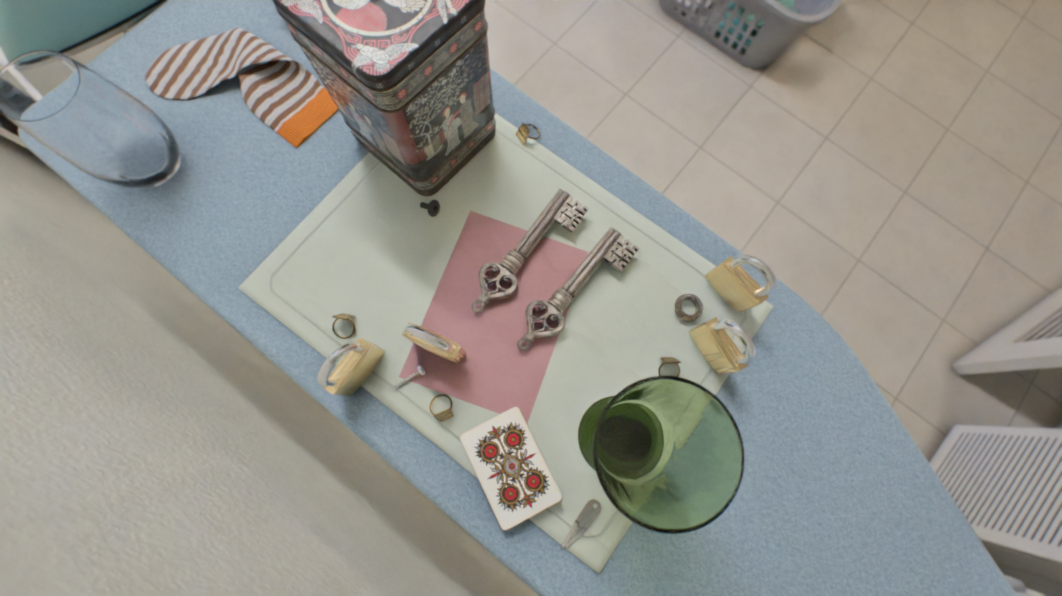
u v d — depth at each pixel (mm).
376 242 443
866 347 1356
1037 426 1327
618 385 423
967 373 1314
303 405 751
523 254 428
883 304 1388
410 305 431
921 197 1474
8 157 768
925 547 405
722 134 1492
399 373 416
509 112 482
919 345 1365
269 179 453
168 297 738
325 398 411
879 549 403
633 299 442
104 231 795
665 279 447
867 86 1557
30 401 334
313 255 437
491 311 432
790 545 401
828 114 1526
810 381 433
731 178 1458
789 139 1499
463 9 308
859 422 427
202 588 300
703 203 1435
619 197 466
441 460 403
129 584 266
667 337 435
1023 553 929
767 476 413
